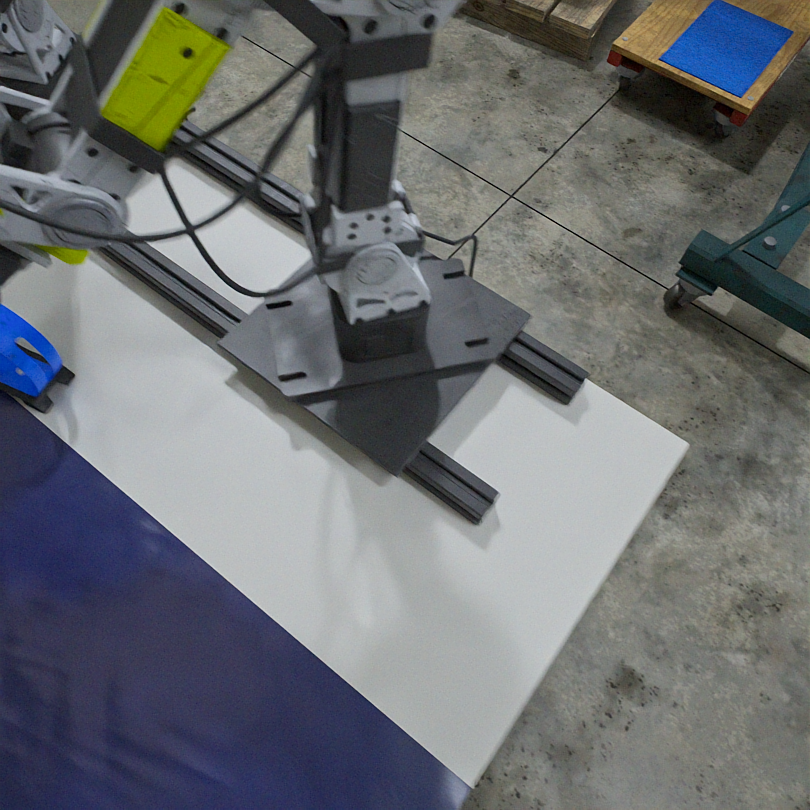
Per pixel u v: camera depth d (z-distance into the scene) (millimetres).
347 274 552
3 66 740
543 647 600
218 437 681
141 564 620
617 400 717
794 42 2060
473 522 645
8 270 440
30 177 385
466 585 623
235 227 806
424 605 613
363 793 543
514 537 645
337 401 663
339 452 679
